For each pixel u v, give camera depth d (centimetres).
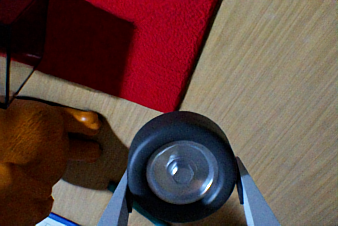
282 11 35.0
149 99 42.3
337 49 36.1
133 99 42.8
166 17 36.7
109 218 21.6
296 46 36.6
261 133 42.8
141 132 24.2
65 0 37.5
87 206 54.7
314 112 40.3
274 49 37.1
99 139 47.2
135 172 23.4
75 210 55.6
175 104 42.1
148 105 42.9
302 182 45.8
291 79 38.6
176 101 41.8
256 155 44.7
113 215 21.9
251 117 41.9
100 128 46.2
